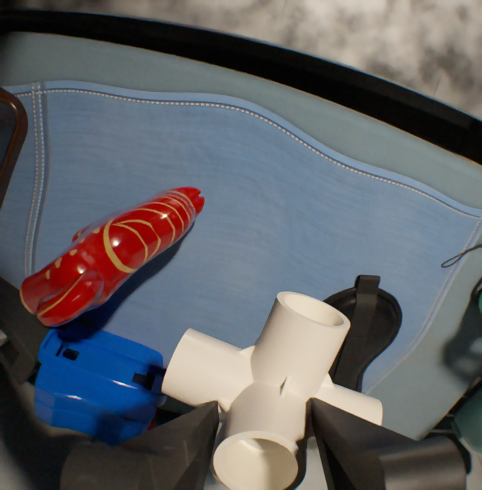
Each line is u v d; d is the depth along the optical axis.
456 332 0.375
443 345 0.384
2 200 0.305
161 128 0.279
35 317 0.342
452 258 0.327
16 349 0.346
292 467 0.122
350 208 0.308
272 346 0.140
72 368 0.306
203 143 0.284
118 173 0.297
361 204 0.306
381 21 0.223
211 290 0.350
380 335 0.357
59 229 0.322
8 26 0.243
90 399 0.298
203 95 0.267
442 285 0.343
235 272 0.340
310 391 0.142
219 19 0.227
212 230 0.321
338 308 0.344
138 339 0.379
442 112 0.911
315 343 0.134
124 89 0.264
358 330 0.352
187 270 0.340
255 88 0.268
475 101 0.245
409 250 0.326
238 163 0.292
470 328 0.373
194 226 0.319
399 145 0.284
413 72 0.239
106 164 0.293
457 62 0.232
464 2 0.210
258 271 0.339
